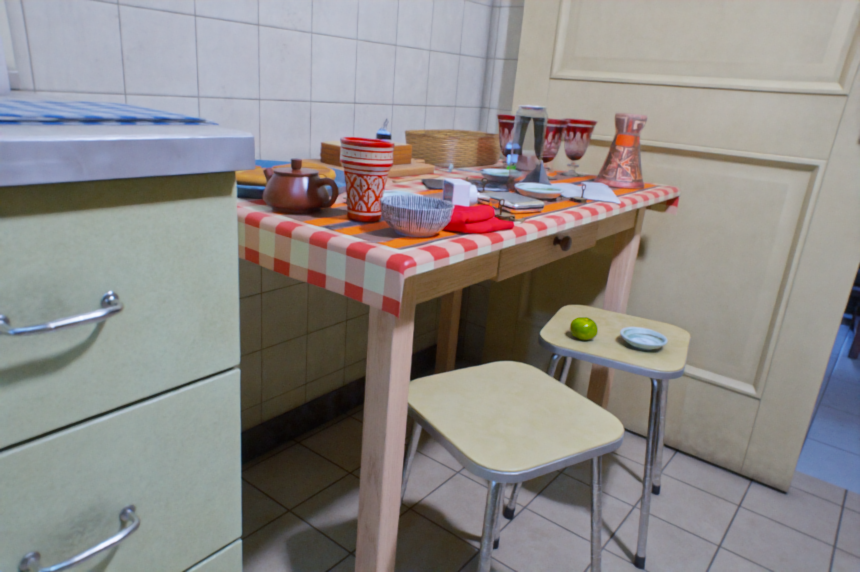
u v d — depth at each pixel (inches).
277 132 56.48
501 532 56.50
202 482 30.33
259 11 52.02
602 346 52.46
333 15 58.20
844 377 95.84
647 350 52.40
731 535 58.67
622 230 59.31
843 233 57.66
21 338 22.15
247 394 61.65
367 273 30.96
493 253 40.95
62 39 41.20
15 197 20.88
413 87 69.53
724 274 64.82
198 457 29.74
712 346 67.04
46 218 21.79
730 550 56.70
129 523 27.65
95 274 23.62
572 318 58.43
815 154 57.75
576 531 57.45
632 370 49.78
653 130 66.10
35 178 20.34
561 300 77.01
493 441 37.07
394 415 36.10
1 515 23.25
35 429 23.36
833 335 59.78
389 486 37.63
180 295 26.71
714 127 62.45
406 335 34.99
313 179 36.96
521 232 38.03
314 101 58.94
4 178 19.67
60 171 20.87
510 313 81.81
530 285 79.52
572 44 69.90
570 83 70.62
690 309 67.66
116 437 26.06
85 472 25.37
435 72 71.89
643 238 69.22
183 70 48.13
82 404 24.53
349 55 60.95
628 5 65.33
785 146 59.06
